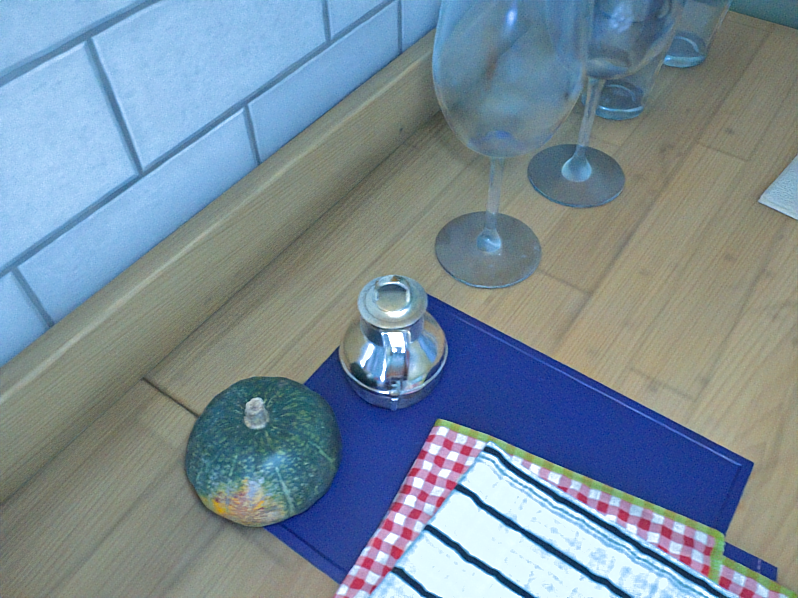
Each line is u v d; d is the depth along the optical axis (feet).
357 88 1.555
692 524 1.070
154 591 1.046
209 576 1.060
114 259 1.191
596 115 1.804
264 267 1.466
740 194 1.602
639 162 1.680
